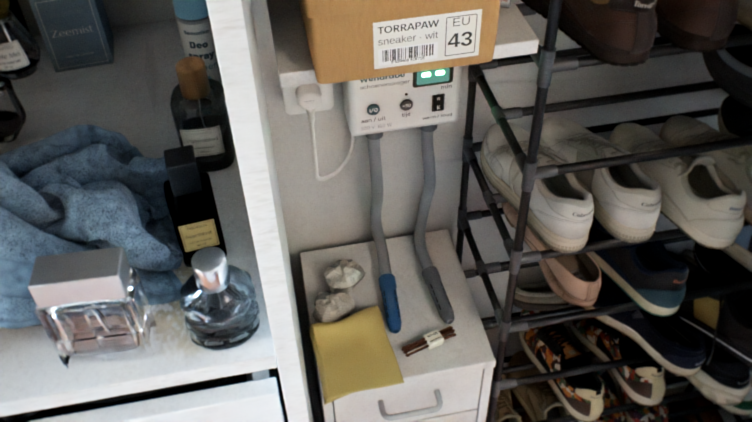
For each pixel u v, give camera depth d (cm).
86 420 65.8
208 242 67.6
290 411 67.1
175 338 63.4
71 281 54.9
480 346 123.0
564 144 118.3
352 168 130.5
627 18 80.9
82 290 55.6
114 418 65.8
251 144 46.2
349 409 123.7
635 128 121.5
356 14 71.7
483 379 125.0
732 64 106.1
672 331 135.4
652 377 139.2
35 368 61.7
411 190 136.8
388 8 71.3
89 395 60.8
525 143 117.9
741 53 105.6
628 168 113.7
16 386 60.5
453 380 123.7
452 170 135.3
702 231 107.4
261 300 66.1
